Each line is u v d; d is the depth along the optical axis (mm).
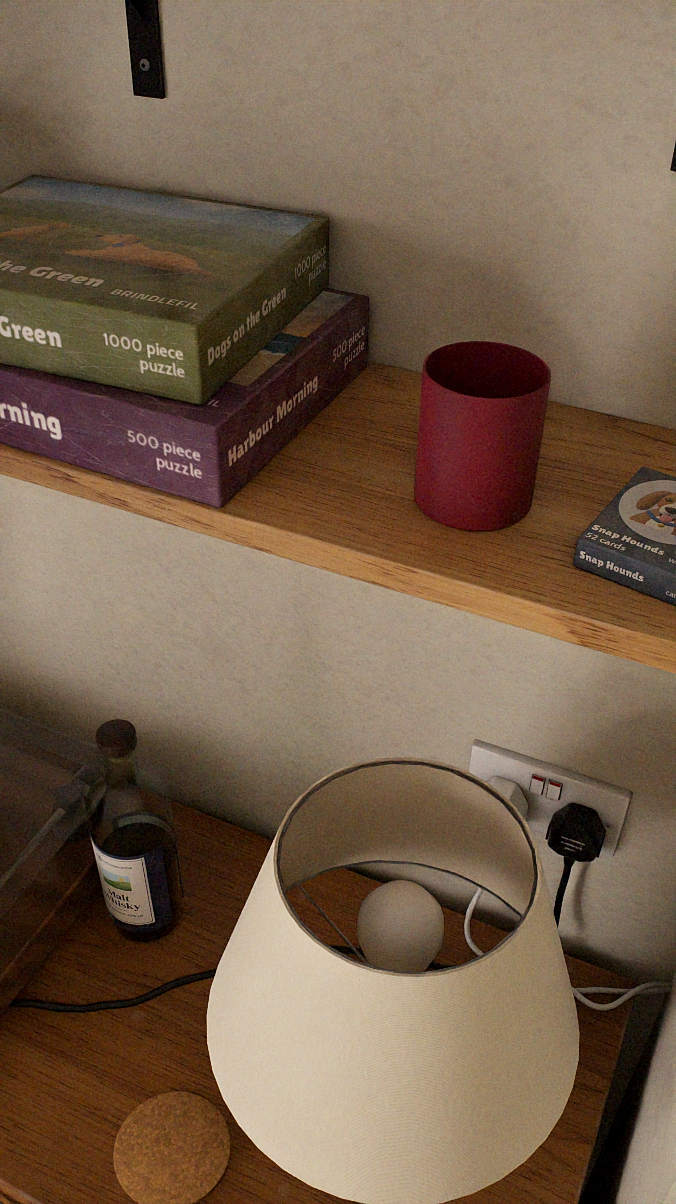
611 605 544
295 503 614
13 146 787
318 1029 630
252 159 709
